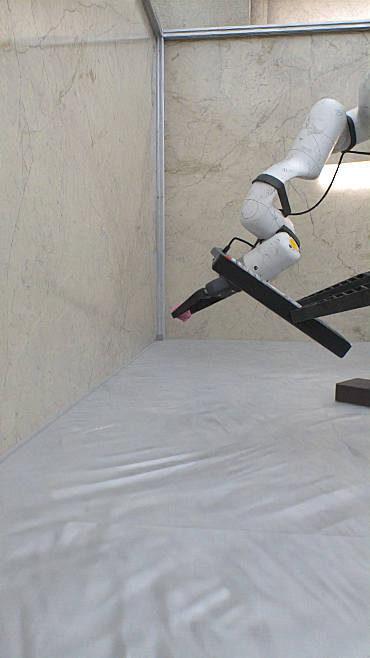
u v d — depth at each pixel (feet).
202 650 0.899
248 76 4.878
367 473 1.700
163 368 3.590
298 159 3.694
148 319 4.681
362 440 2.038
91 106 2.895
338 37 4.758
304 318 2.003
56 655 0.887
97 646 0.909
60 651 0.897
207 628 0.955
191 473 1.698
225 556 1.199
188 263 5.119
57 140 2.383
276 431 2.153
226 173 4.990
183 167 5.028
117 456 1.856
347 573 1.131
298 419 2.332
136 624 0.966
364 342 4.973
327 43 4.773
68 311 2.561
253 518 1.386
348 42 4.753
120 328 3.634
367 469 1.735
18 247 1.989
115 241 3.464
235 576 1.120
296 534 1.301
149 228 4.673
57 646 0.909
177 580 1.105
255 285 2.011
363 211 4.890
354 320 5.002
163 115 4.977
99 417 2.361
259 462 1.798
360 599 1.041
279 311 2.028
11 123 1.917
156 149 4.977
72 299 2.618
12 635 0.936
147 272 4.604
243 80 4.886
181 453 1.888
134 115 3.995
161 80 4.905
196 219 5.066
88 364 2.900
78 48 2.661
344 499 1.503
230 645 0.911
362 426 2.225
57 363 2.420
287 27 4.750
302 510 1.433
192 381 3.156
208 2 5.425
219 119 4.946
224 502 1.483
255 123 4.914
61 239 2.451
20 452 1.897
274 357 4.070
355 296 1.915
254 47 4.845
